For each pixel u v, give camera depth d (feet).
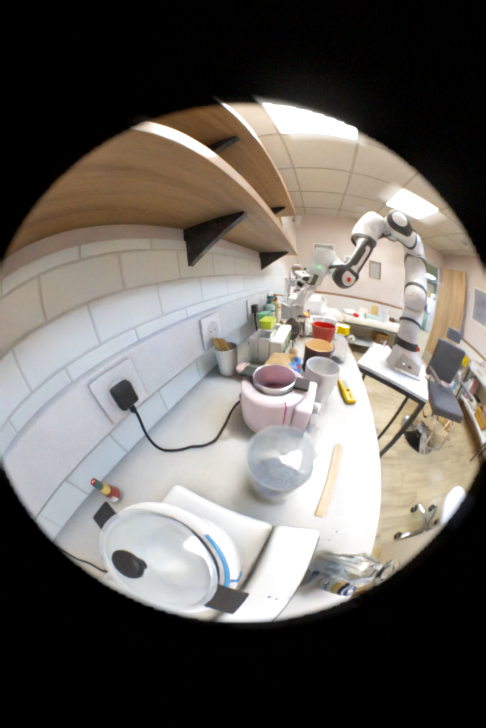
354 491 0.517
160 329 0.990
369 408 1.008
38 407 0.273
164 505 0.309
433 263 2.980
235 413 1.155
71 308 0.420
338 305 8.131
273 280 3.497
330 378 0.949
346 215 4.731
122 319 0.722
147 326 0.900
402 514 0.964
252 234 1.284
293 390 0.851
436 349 2.131
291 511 0.520
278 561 0.202
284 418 0.814
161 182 0.272
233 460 0.821
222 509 0.466
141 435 0.936
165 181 0.274
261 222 0.934
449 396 1.639
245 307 1.979
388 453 2.644
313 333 2.007
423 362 5.982
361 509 0.407
